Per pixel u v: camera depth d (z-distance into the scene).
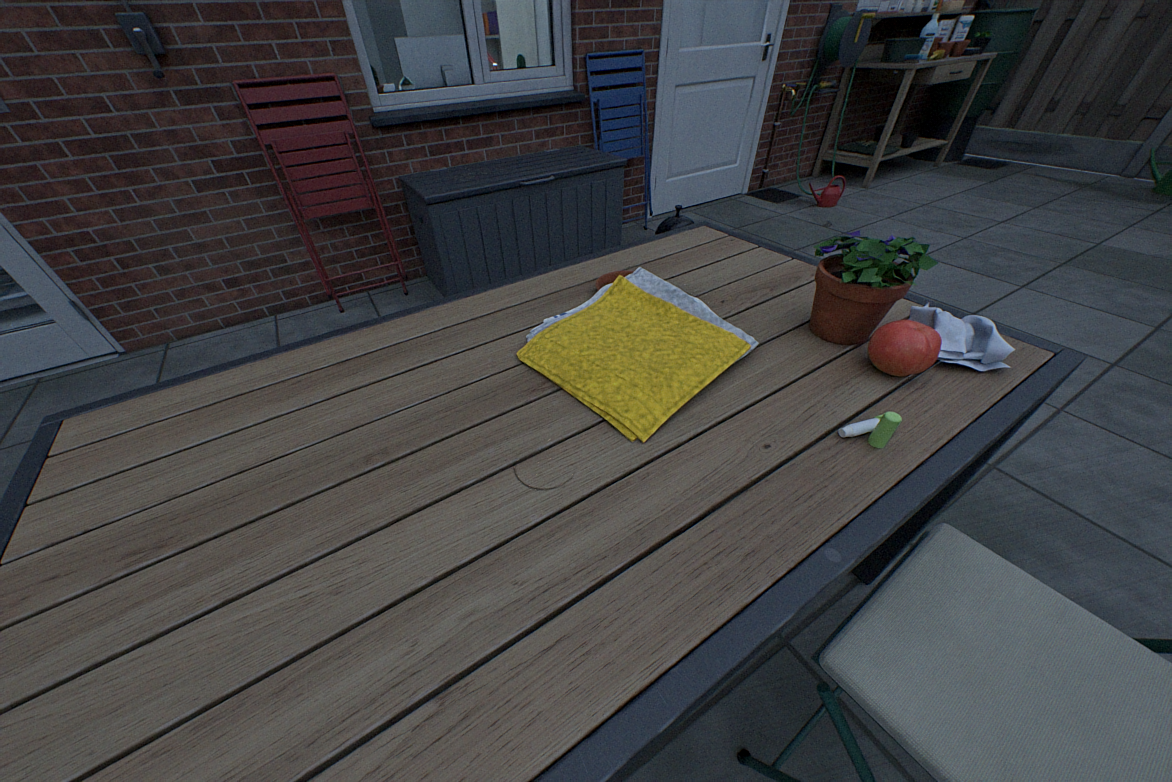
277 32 1.793
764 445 0.535
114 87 1.656
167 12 1.621
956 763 0.474
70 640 0.392
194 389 0.677
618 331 0.694
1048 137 3.890
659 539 0.443
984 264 2.476
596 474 0.513
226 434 0.598
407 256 2.572
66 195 1.747
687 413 0.587
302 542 0.459
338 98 2.010
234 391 0.669
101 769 0.327
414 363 0.706
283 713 0.341
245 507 0.497
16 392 1.927
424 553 0.443
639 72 2.633
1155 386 1.632
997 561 0.646
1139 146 3.491
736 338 0.661
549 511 0.476
